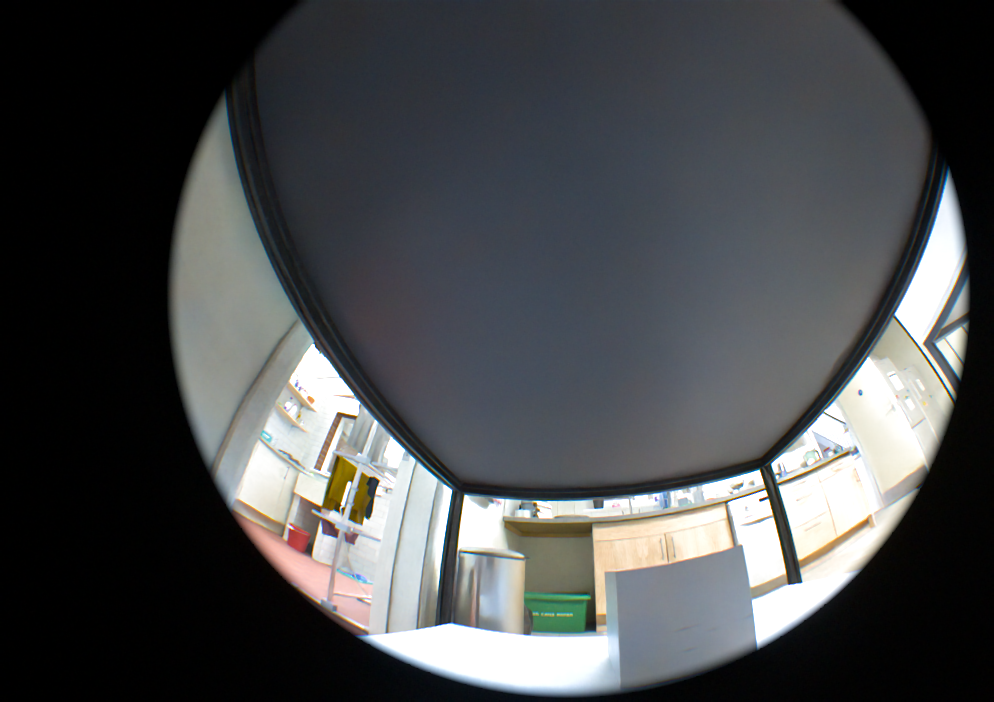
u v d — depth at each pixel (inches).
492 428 24.92
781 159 11.02
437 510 33.92
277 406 80.02
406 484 35.77
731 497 63.12
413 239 13.69
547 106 10.27
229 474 6.67
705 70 8.98
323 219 12.52
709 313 16.85
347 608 20.44
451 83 9.38
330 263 14.26
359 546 63.82
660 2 7.26
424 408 23.33
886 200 11.22
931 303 23.62
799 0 5.52
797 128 9.91
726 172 11.74
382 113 9.73
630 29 8.17
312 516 63.36
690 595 11.36
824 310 17.04
